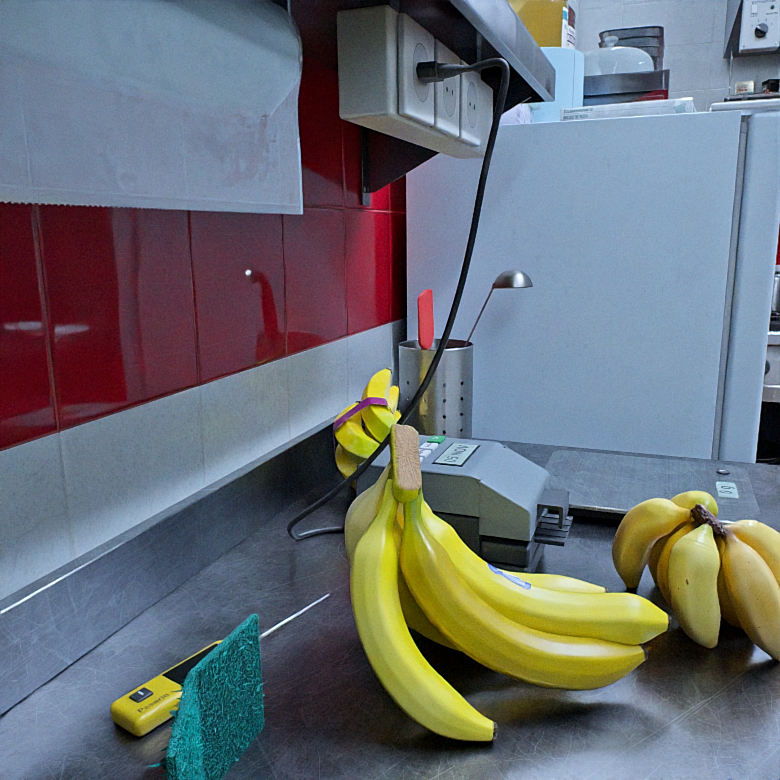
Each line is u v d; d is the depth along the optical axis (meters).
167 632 0.660
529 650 0.532
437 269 1.293
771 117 1.068
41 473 0.598
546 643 0.541
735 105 1.081
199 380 0.797
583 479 0.986
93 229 0.635
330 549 0.831
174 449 0.762
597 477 0.993
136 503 0.711
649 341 1.192
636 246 1.170
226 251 0.828
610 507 0.884
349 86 0.639
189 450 0.786
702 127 1.102
